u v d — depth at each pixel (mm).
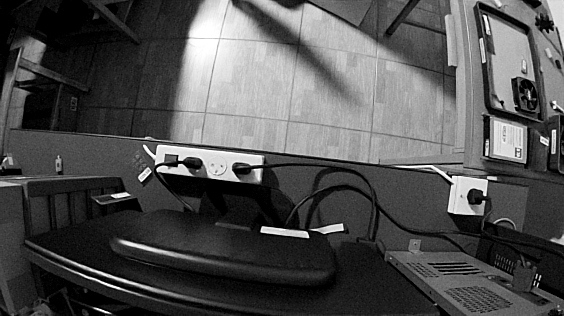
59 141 519
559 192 766
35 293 246
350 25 1306
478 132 572
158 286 209
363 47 1311
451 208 553
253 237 355
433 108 1334
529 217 931
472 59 570
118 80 1246
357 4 1111
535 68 565
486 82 553
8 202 218
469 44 571
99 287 197
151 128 1262
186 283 229
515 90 558
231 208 533
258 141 1291
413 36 1325
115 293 198
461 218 572
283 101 1294
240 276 253
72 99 1166
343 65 1307
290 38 1292
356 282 293
